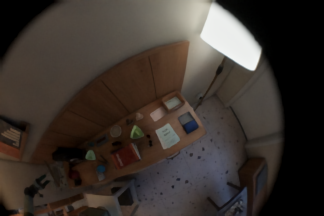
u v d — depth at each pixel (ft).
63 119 1.393
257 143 1.422
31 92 0.615
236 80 1.826
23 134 0.778
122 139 2.238
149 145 1.929
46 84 0.717
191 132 1.763
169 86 1.888
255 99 1.254
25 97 0.579
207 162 3.324
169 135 1.905
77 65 0.789
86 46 0.625
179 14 0.377
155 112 2.136
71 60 0.683
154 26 0.601
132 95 1.739
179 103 1.969
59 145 2.090
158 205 3.517
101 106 1.643
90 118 1.804
